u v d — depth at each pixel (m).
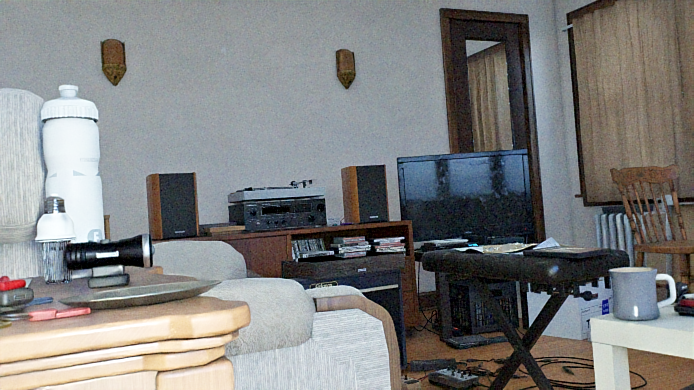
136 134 3.570
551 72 4.823
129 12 3.592
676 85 3.802
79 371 0.455
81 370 0.456
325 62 4.066
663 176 3.543
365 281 2.627
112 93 3.531
